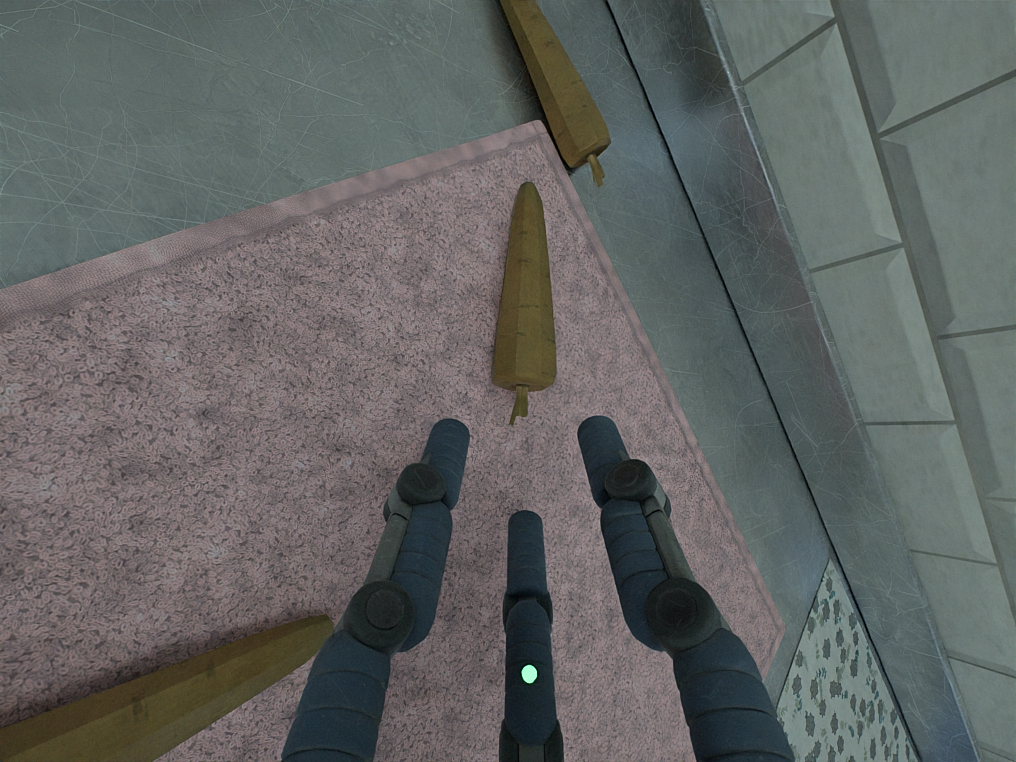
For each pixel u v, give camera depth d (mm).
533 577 158
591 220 281
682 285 332
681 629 85
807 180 303
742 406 365
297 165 180
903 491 376
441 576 109
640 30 306
